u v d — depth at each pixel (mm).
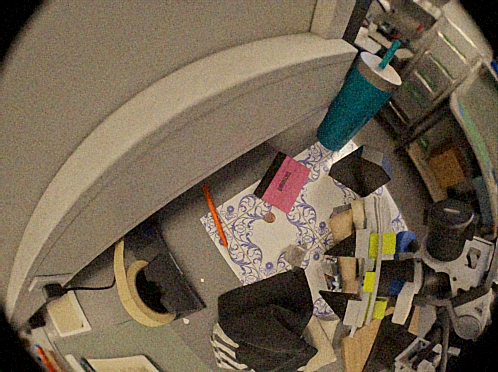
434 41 446
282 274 260
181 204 300
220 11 81
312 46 120
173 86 102
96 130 95
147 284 197
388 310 209
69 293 217
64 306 197
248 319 200
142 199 151
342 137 273
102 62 62
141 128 92
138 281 183
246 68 106
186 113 101
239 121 147
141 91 108
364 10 108
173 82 104
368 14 467
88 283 239
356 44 657
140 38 68
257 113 152
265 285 255
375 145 1349
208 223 290
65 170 86
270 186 302
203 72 106
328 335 206
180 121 103
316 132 341
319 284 255
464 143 703
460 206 76
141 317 137
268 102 145
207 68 107
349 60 140
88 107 80
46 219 73
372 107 181
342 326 224
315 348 188
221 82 101
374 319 208
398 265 141
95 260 259
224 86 101
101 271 253
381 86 142
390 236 161
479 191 419
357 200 267
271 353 177
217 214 294
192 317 238
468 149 668
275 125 197
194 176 185
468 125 422
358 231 201
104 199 107
